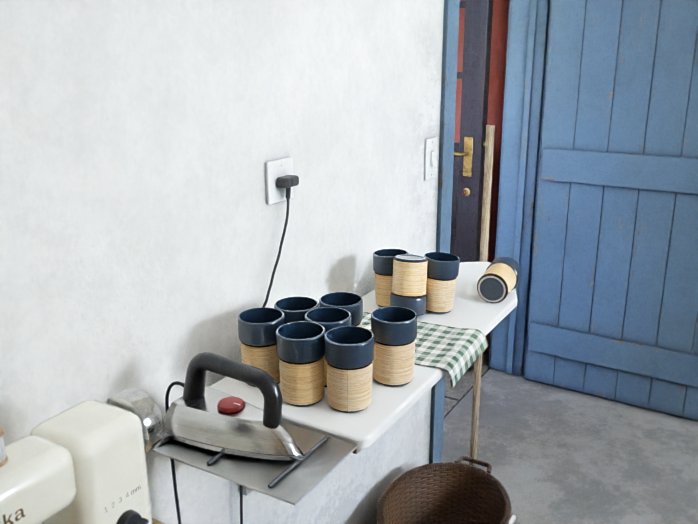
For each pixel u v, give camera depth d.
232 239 1.298
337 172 1.585
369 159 1.704
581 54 2.721
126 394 0.860
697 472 2.493
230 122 1.247
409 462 2.210
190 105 1.155
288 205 1.394
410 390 1.215
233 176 1.275
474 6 2.857
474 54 2.905
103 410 0.826
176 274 1.184
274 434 1.014
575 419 2.855
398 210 1.883
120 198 1.057
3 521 0.689
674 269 2.729
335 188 1.587
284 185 1.361
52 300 0.978
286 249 1.454
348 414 1.136
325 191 1.553
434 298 1.549
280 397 1.006
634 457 2.587
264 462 1.018
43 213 0.946
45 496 0.729
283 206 1.423
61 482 0.744
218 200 1.249
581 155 2.799
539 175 2.928
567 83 2.775
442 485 2.075
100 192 1.023
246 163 1.302
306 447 1.056
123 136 1.045
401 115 1.818
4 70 0.869
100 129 1.007
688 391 2.814
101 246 1.039
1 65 0.865
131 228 1.084
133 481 0.822
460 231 3.145
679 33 2.521
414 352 1.234
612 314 2.905
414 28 1.810
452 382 1.290
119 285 1.079
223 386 1.233
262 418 1.029
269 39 1.308
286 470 0.989
